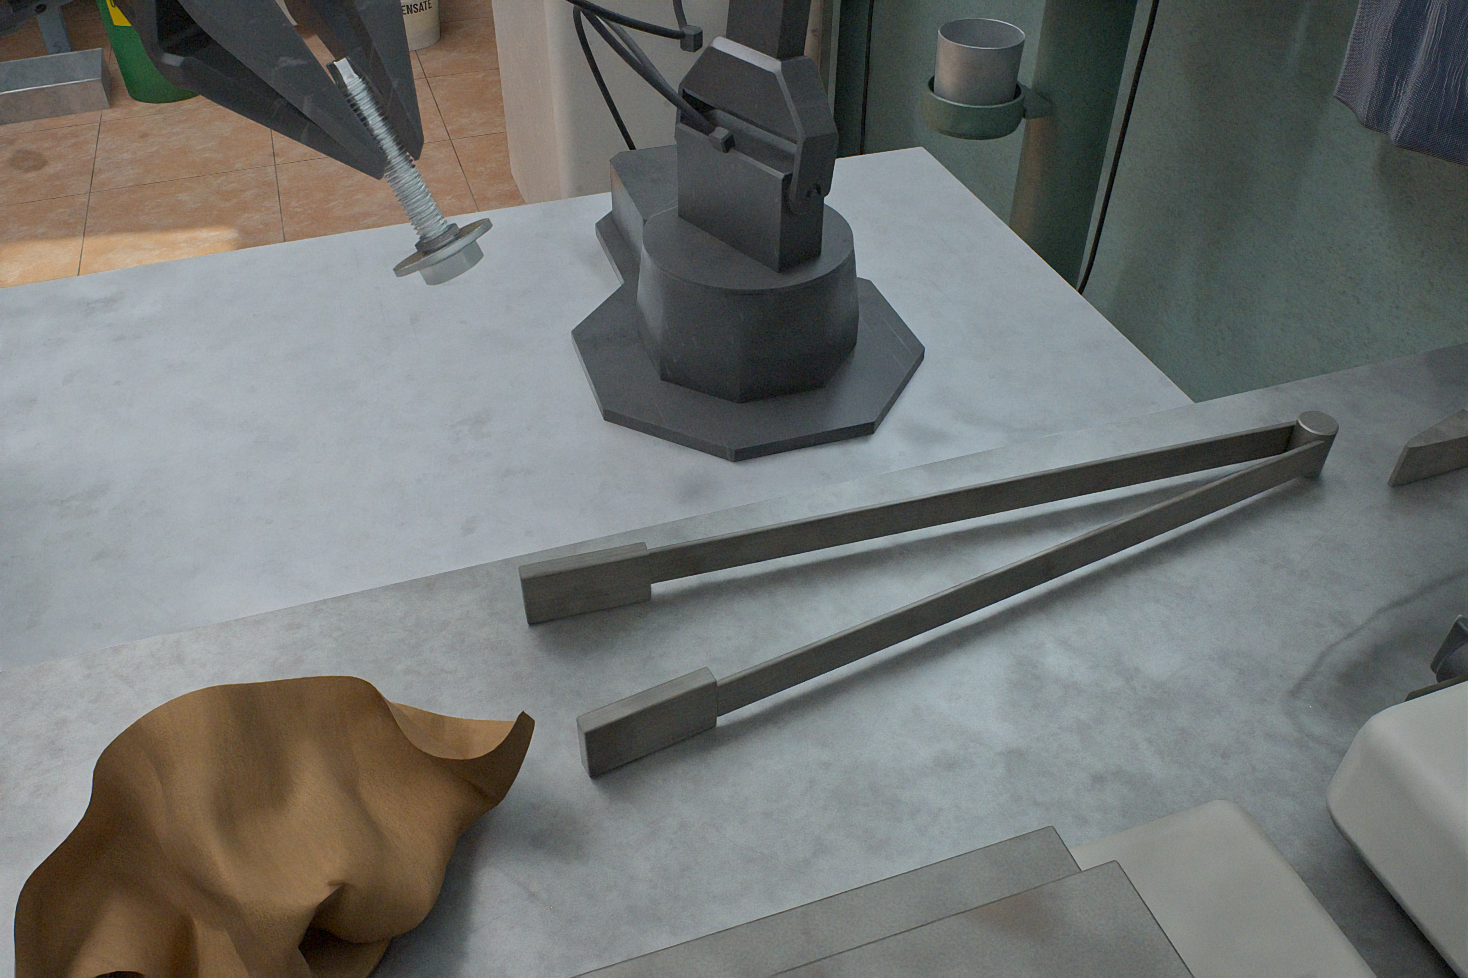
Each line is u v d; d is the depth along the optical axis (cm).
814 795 41.7
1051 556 48.0
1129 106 135.0
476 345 76.0
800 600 48.8
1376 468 55.4
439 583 49.4
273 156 275.2
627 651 46.6
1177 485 54.4
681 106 64.6
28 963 31.4
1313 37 115.6
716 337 67.8
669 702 41.6
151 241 245.0
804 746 43.2
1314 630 47.6
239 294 80.6
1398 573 50.1
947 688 45.3
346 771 37.7
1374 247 114.2
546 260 84.1
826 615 48.2
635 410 69.4
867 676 45.8
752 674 43.1
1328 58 114.4
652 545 51.2
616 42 63.0
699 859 39.7
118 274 82.6
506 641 47.0
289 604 58.8
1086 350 76.1
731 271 67.1
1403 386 60.5
